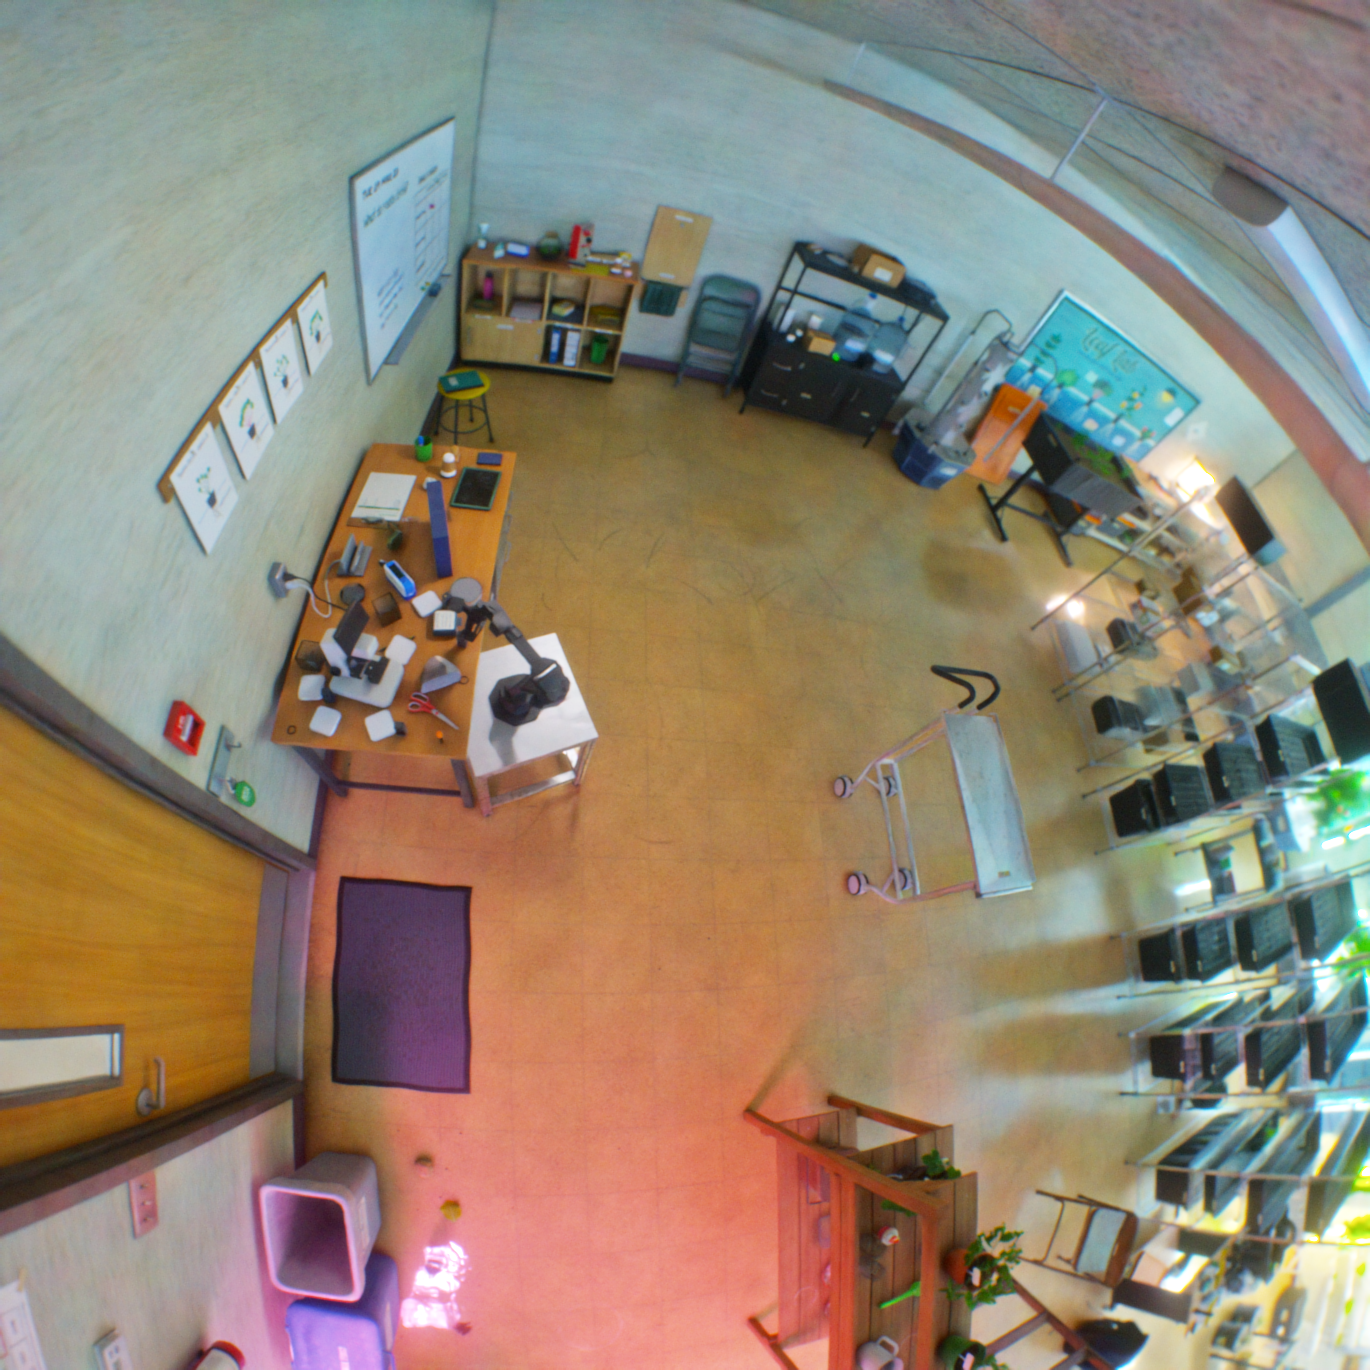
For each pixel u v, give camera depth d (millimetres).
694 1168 2027
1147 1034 2559
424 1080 1927
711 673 3075
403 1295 1468
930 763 3223
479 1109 1938
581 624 2995
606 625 3032
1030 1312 1857
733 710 3015
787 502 3849
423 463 2245
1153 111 516
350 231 1412
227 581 1303
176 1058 1095
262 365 1200
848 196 2775
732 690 3065
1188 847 3689
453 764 1932
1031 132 1887
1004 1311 1855
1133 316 3154
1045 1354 1706
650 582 3227
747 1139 2131
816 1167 1773
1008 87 1148
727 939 2508
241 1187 1117
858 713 3227
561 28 1702
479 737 2002
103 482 713
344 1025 1927
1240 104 247
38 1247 320
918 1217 1396
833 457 4270
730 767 2873
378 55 948
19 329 377
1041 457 3928
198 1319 643
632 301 3292
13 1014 541
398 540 2014
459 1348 1403
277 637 1696
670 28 1745
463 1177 1791
